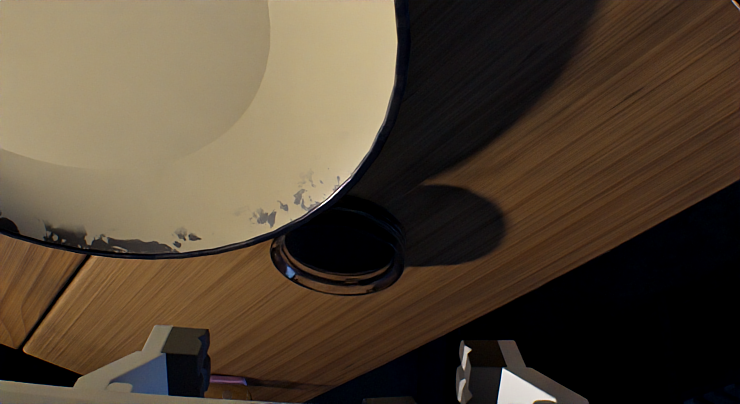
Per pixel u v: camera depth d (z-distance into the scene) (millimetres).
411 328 339
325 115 214
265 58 208
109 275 326
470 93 217
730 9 182
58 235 274
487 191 254
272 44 203
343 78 201
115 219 268
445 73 212
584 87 211
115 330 373
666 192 245
